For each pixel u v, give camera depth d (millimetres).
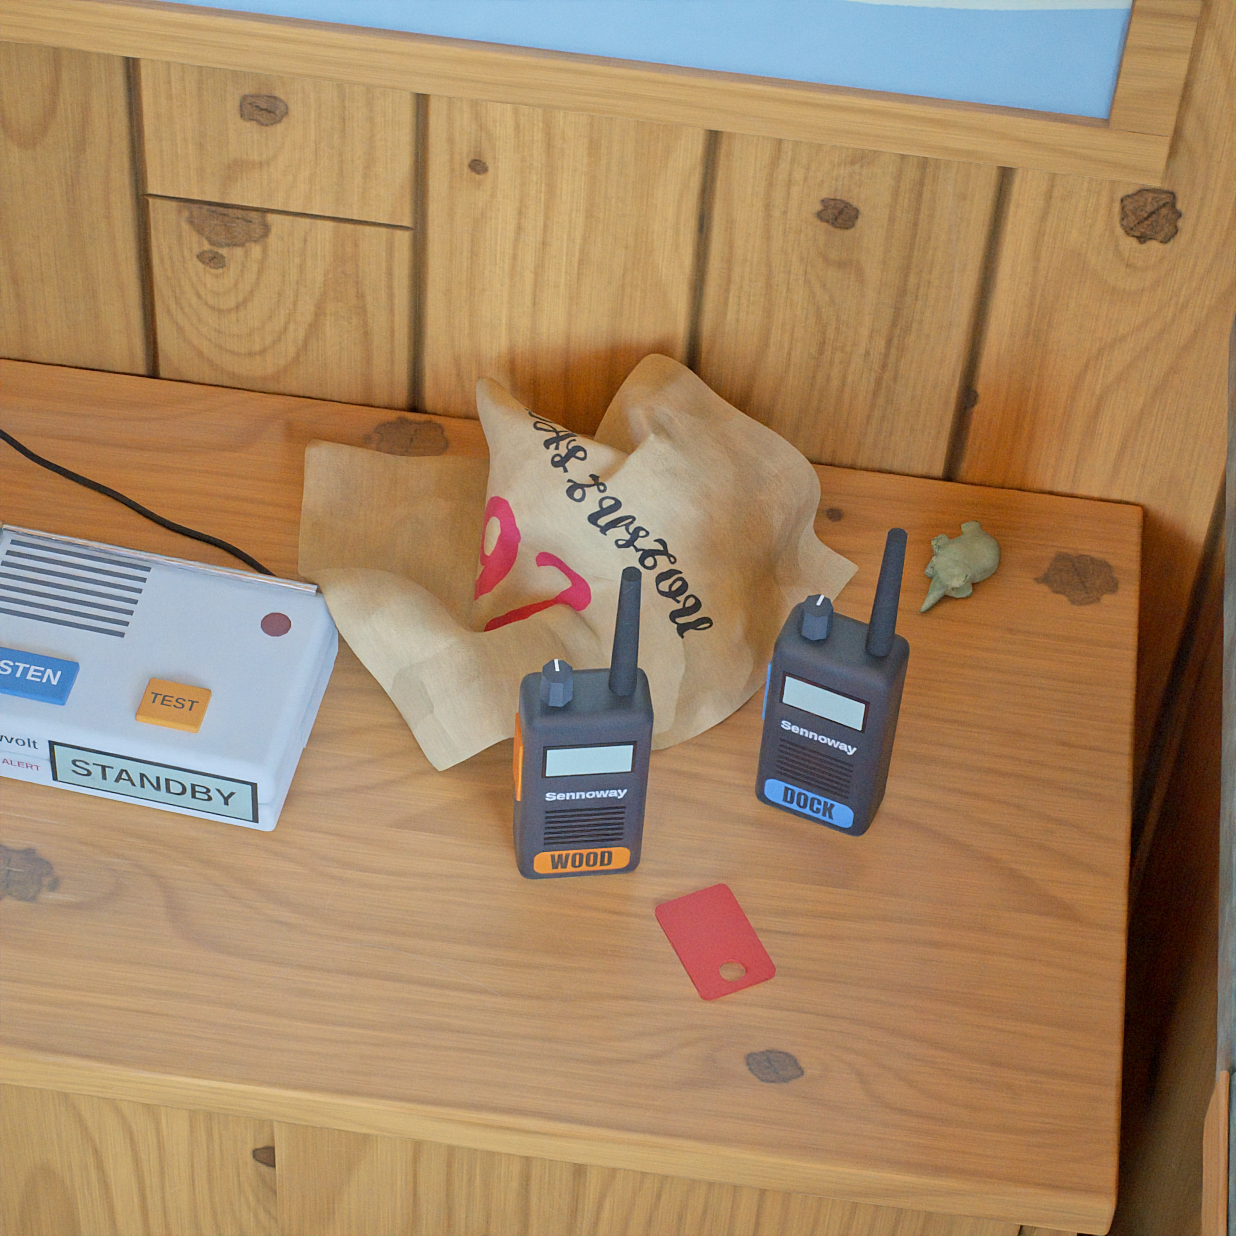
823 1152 1546
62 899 1612
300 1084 1554
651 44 1605
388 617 1654
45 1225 1757
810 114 1614
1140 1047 1941
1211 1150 1391
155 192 1734
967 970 1612
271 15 1620
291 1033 1571
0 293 1801
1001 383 1758
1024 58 1584
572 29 1605
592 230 1716
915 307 1727
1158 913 1938
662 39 1602
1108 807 1678
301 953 1599
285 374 1819
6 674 1631
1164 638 1886
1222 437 1767
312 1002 1582
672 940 1612
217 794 1622
